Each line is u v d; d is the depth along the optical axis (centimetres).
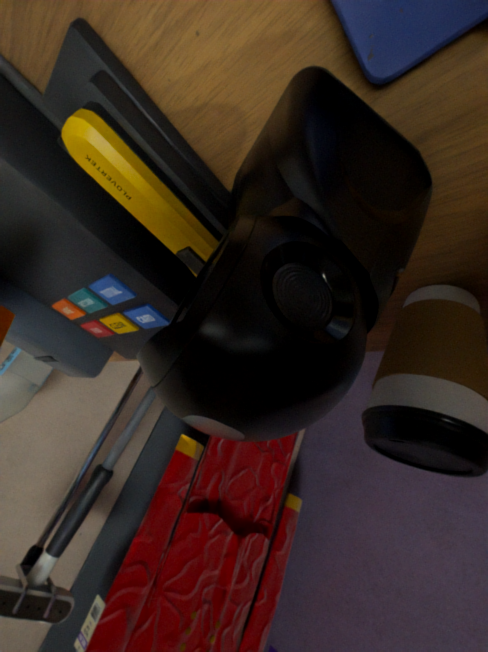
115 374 92.4
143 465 93.9
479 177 15.9
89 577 82.2
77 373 47.7
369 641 90.6
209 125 19.1
